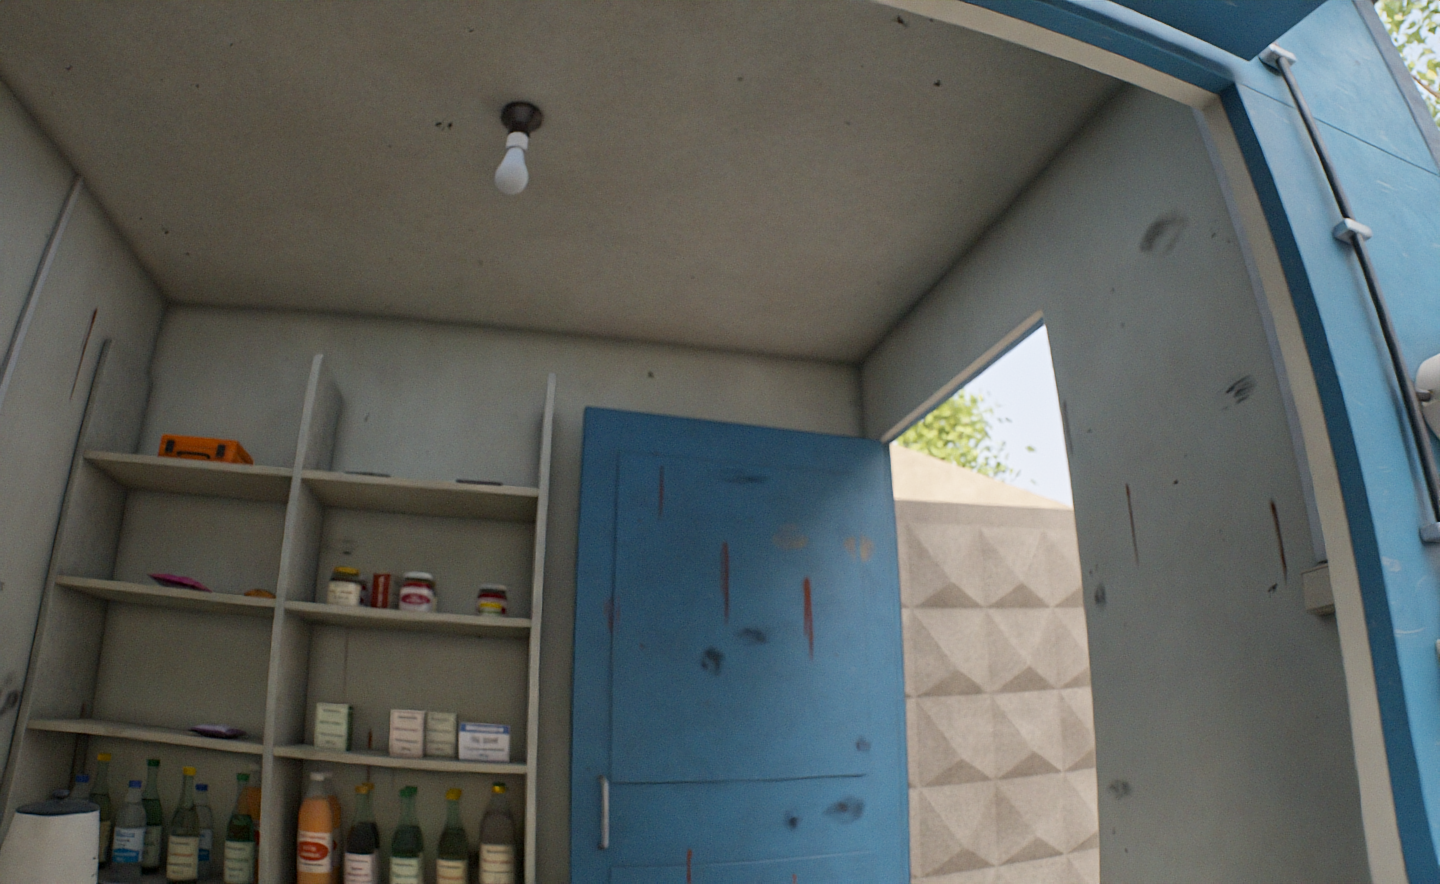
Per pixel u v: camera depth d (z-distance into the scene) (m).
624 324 2.232
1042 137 1.477
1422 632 0.479
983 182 1.626
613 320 2.209
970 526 2.860
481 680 1.912
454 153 1.513
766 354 2.424
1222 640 1.038
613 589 1.909
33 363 1.355
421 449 2.060
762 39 1.263
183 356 1.949
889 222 1.776
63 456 1.497
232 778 1.656
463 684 1.896
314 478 1.699
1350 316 0.572
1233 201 1.051
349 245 1.797
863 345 2.368
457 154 1.517
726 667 1.932
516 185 1.356
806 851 1.844
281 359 2.029
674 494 2.034
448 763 1.581
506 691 1.919
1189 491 1.140
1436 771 0.441
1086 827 2.568
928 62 1.304
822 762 1.929
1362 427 0.528
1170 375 1.199
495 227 1.768
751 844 1.809
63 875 0.878
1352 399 0.535
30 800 1.349
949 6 0.599
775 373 2.413
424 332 2.167
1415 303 0.619
